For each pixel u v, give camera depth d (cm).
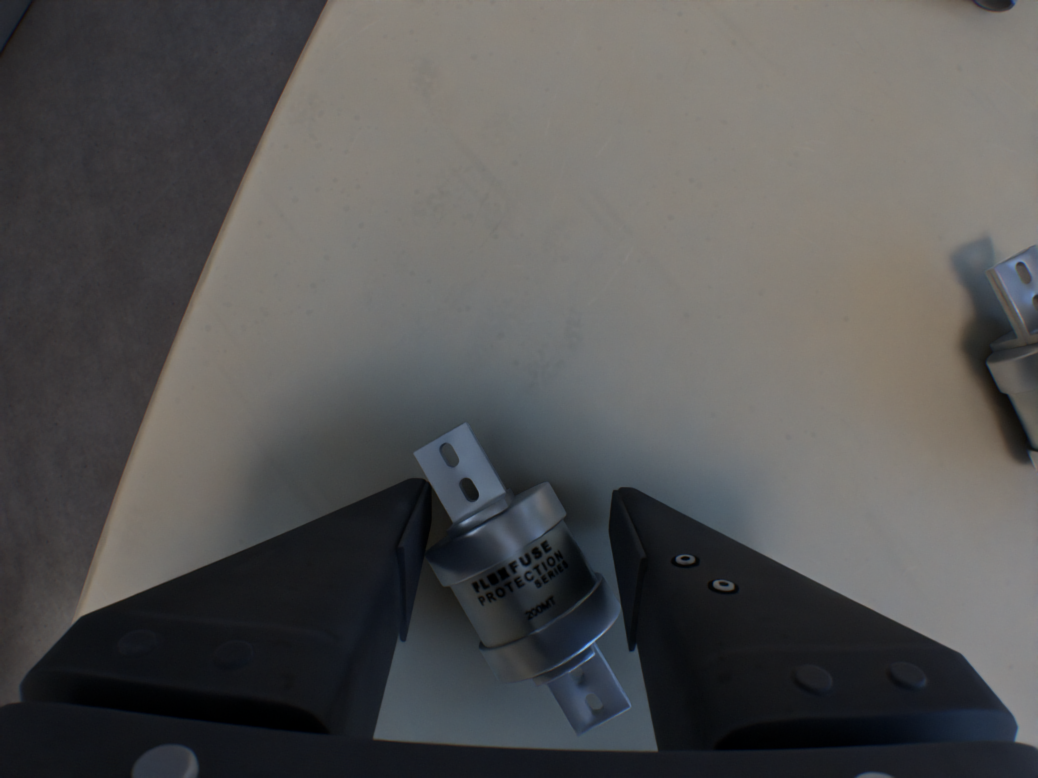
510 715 14.6
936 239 14.7
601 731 14.5
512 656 12.0
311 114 15.9
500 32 15.7
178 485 15.4
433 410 15.2
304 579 9.2
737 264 15.0
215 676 7.0
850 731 6.7
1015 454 14.3
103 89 116.2
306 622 8.1
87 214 114.5
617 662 14.5
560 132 15.5
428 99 15.7
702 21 15.5
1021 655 13.9
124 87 115.9
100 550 15.5
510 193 15.4
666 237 15.1
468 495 15.0
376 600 9.4
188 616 8.0
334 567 9.7
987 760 5.6
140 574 15.4
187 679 6.9
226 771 5.4
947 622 14.1
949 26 15.1
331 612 8.5
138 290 112.7
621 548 12.6
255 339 15.6
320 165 15.8
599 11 15.6
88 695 6.9
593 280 15.2
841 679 7.2
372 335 15.4
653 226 15.2
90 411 111.8
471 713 14.7
